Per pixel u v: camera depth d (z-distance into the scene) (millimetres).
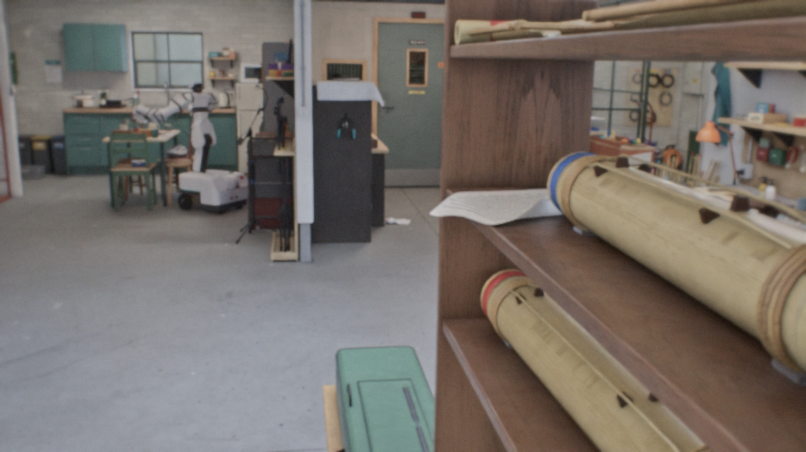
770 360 476
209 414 3350
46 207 7847
